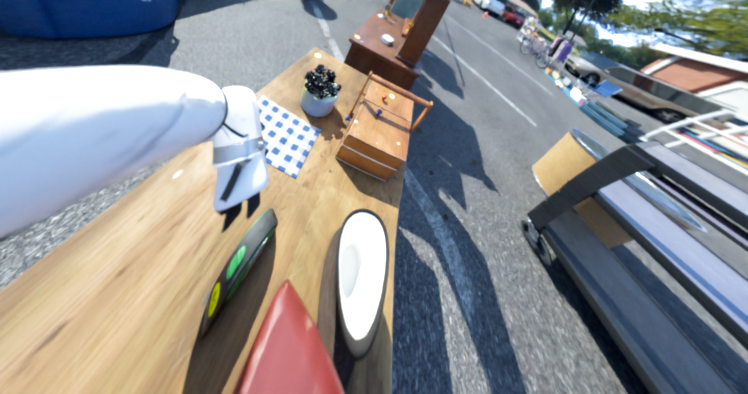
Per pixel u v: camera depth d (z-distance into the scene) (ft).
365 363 0.936
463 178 4.304
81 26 3.392
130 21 3.646
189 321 0.870
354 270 1.032
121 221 0.979
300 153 1.631
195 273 0.920
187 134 0.476
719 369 3.871
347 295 0.974
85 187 0.379
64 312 0.871
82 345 0.844
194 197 1.054
